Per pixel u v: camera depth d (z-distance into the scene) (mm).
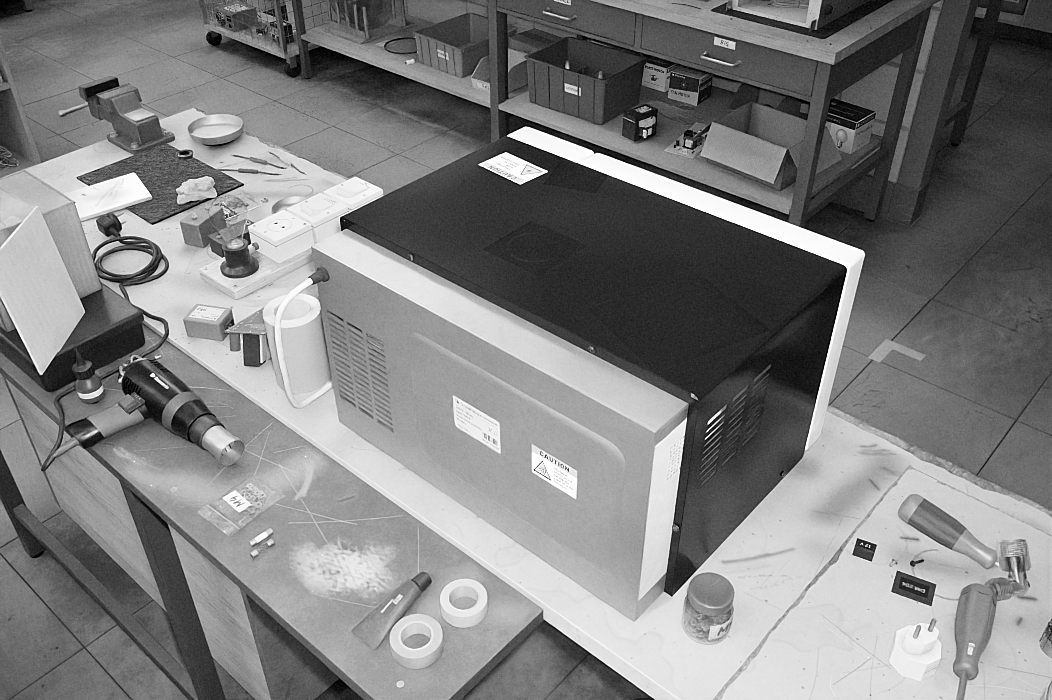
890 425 2569
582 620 1051
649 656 1014
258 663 1716
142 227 1728
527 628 1060
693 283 1032
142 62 4679
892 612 1030
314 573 1114
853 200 3471
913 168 3281
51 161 1938
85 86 2006
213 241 1636
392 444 1220
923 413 2606
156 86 4442
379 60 4104
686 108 3446
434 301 1035
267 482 1232
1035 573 1069
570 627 1053
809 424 1192
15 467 2475
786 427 1125
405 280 1068
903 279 3120
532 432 994
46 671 1998
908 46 2982
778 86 2722
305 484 1229
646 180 1220
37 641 2056
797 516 1167
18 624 2091
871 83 3233
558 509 1028
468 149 3897
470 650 1031
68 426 1275
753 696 952
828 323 1085
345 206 1659
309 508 1196
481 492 1121
